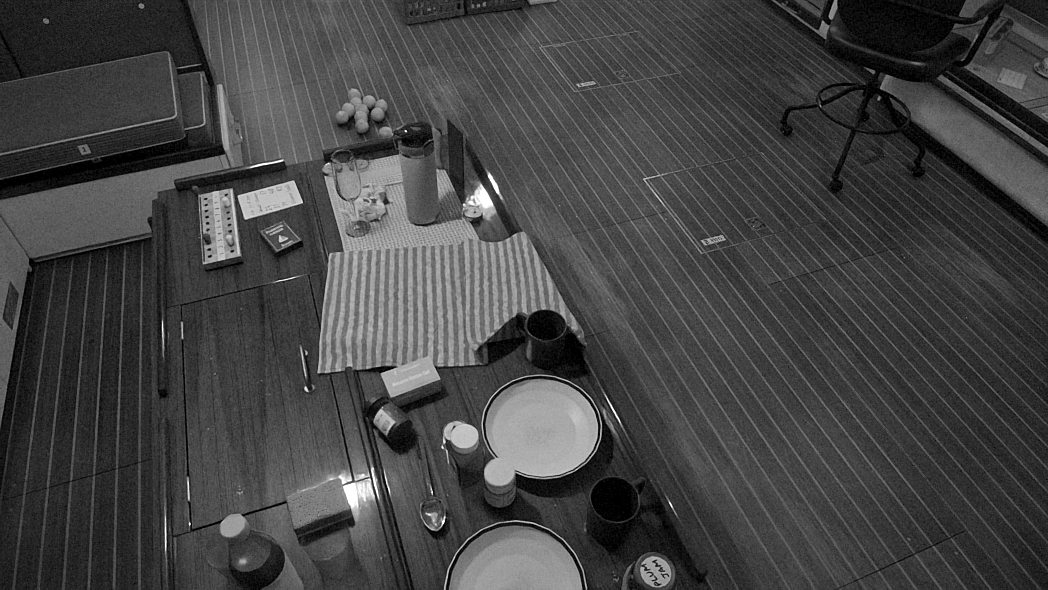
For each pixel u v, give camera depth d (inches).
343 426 50.41
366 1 164.59
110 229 101.21
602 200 114.04
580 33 154.57
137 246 104.97
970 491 78.61
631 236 108.06
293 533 44.75
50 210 95.73
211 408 51.26
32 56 97.38
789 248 106.73
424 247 63.27
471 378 53.57
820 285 101.31
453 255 62.60
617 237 107.85
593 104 134.21
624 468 48.42
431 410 51.49
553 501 46.64
